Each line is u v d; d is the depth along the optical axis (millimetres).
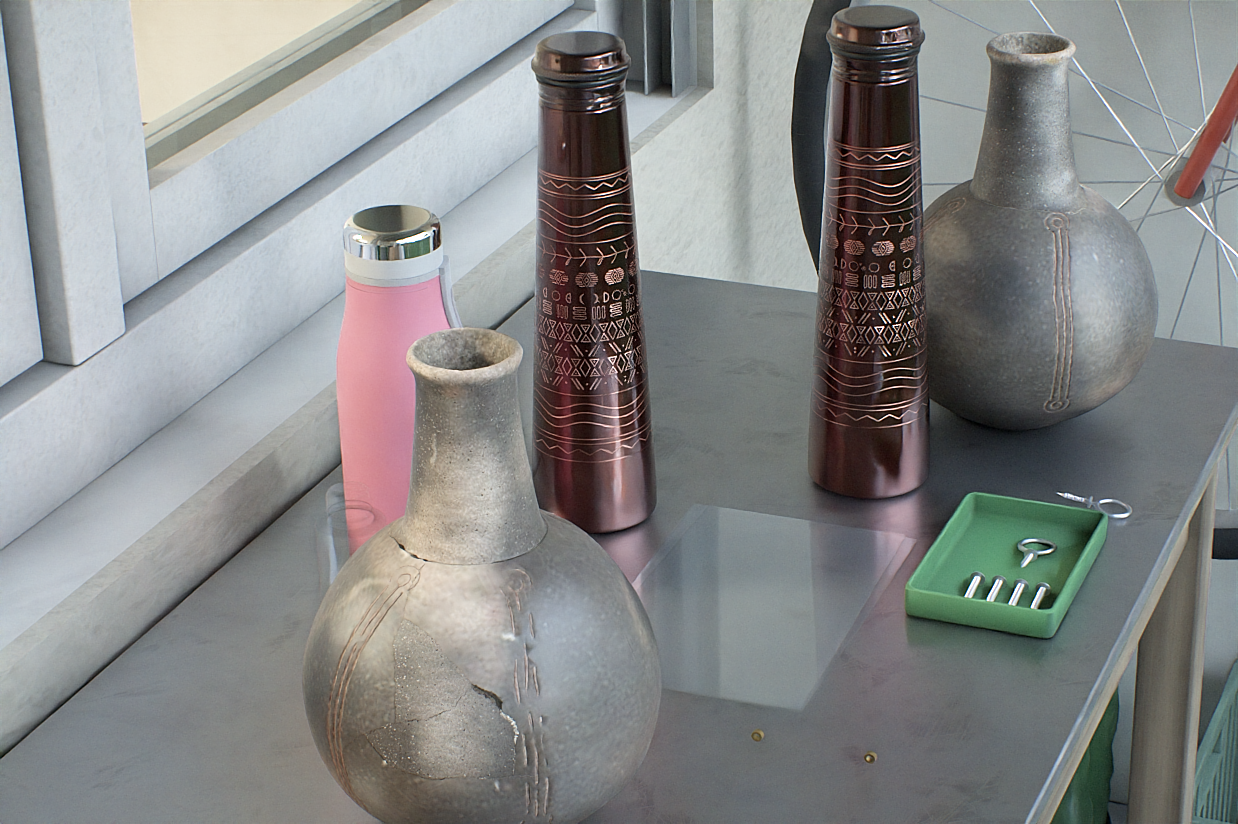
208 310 1706
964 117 2570
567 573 1251
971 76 2550
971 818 1315
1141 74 2485
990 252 1634
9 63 1507
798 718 1404
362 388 1468
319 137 1847
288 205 1817
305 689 1280
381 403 1467
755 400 1766
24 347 1555
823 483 1639
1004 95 1634
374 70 1908
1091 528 1575
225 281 1721
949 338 1646
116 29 1596
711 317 1895
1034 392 1646
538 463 1598
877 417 1607
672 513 1621
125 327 1631
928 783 1344
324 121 1850
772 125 2423
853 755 1370
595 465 1578
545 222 1534
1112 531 1586
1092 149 2533
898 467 1623
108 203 1582
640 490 1597
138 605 1523
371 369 1462
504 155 2090
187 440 1660
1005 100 1634
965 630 1483
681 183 2230
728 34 2283
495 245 1949
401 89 1951
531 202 2029
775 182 2453
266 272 1768
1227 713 2575
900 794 1336
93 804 1345
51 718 1422
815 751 1374
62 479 1579
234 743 1395
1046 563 1543
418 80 1974
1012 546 1563
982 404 1662
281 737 1399
